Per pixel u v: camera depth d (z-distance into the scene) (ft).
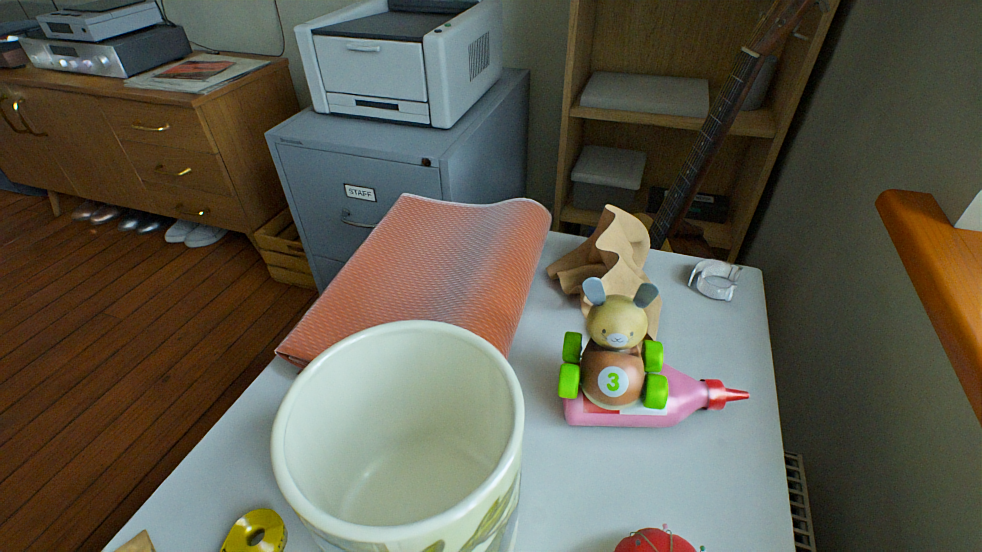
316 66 3.571
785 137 3.771
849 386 1.982
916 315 1.641
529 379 1.627
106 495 3.873
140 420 4.409
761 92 3.624
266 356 4.968
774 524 1.249
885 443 1.659
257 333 5.225
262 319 5.390
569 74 3.655
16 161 6.288
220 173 5.034
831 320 2.278
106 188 5.955
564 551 1.212
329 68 3.537
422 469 1.360
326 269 4.408
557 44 4.471
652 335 1.674
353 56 3.407
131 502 3.824
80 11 4.896
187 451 4.156
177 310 5.538
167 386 4.701
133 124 4.883
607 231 1.773
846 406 1.971
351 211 3.817
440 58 3.198
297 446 1.002
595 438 1.452
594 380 1.317
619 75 4.201
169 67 5.205
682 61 4.096
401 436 1.401
